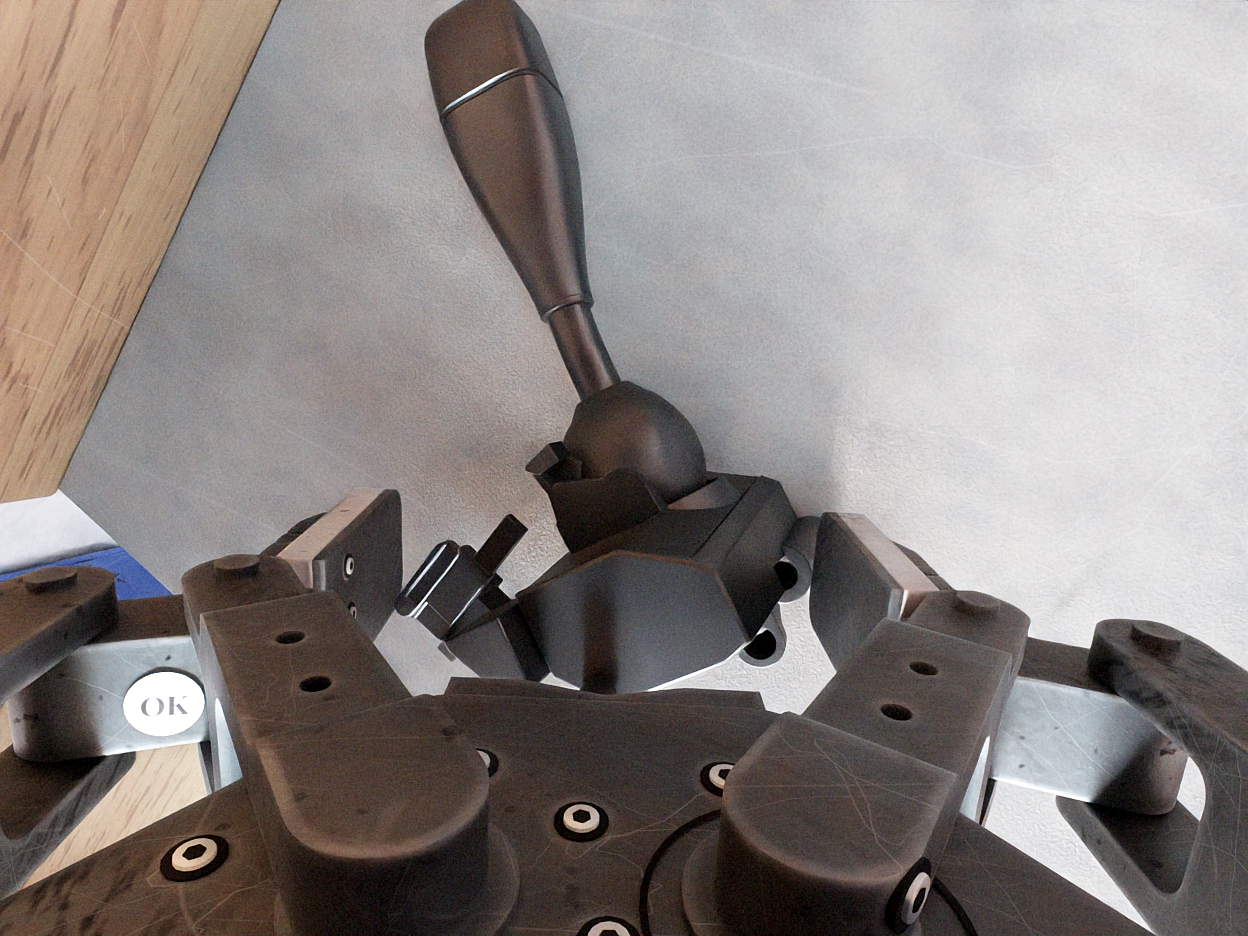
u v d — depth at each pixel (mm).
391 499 132
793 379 158
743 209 157
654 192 161
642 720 70
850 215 151
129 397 209
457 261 176
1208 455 138
